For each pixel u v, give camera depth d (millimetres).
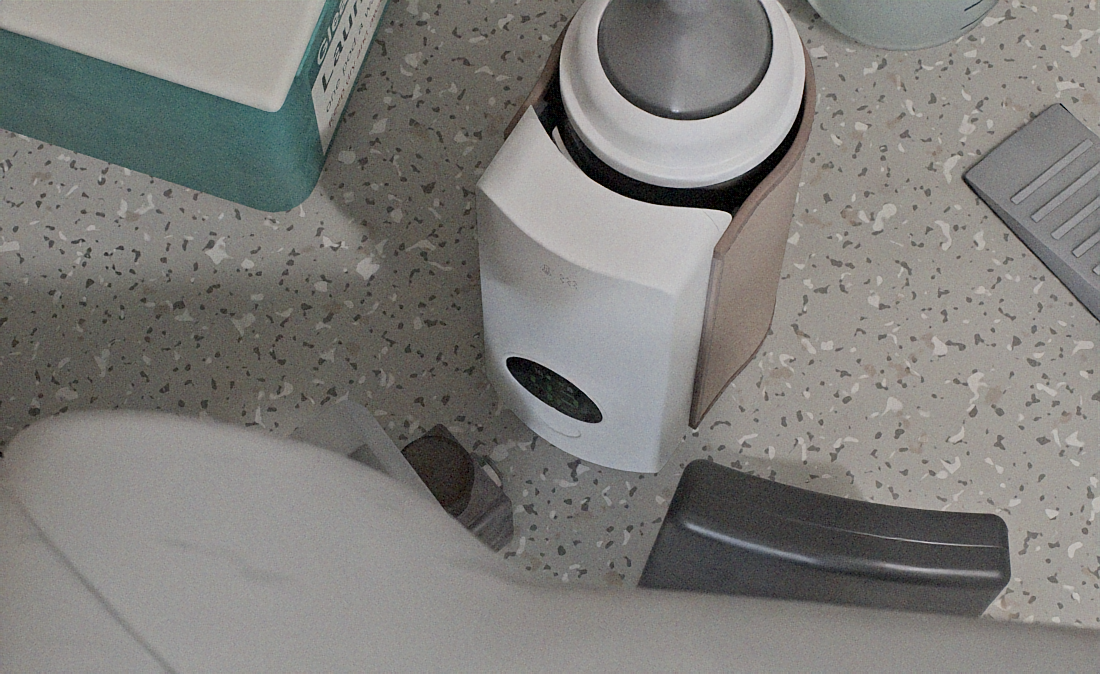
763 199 781
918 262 933
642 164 765
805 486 911
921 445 914
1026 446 912
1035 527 904
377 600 416
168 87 867
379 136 953
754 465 913
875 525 793
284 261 941
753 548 791
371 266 939
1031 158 936
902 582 792
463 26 965
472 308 933
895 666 394
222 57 850
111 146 932
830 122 950
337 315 934
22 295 940
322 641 414
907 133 947
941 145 946
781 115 768
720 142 755
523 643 410
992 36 957
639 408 848
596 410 849
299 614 416
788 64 760
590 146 771
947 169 943
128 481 421
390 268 939
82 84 889
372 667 413
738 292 836
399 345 930
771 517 792
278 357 930
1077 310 926
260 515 420
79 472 425
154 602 414
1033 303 927
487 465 886
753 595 828
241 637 414
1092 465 910
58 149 956
